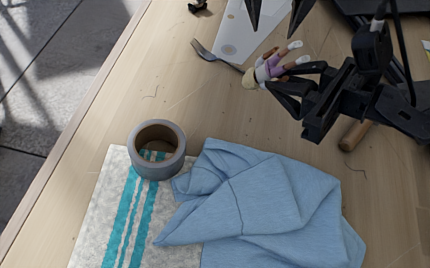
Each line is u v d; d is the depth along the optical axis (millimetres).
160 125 499
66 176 487
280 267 438
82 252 425
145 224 456
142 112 572
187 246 446
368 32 307
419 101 613
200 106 595
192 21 733
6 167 1305
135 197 477
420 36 810
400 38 308
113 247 434
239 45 704
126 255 430
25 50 1685
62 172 490
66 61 1673
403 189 543
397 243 487
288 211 446
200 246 448
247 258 436
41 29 1789
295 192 475
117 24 1884
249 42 713
